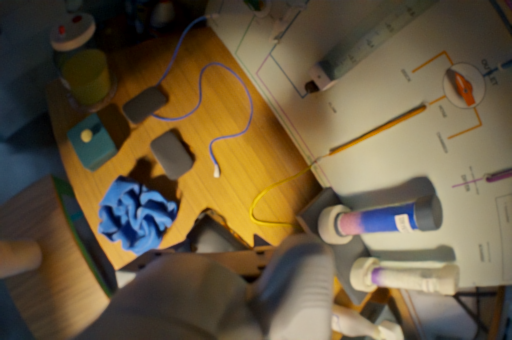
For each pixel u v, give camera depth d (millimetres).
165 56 470
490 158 162
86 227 896
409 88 213
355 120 298
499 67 112
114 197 300
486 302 284
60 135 309
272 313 79
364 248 408
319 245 85
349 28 227
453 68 158
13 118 655
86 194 316
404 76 210
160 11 494
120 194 307
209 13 401
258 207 477
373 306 507
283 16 285
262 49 357
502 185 157
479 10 99
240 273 115
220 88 518
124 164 369
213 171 453
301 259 82
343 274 366
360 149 317
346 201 398
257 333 69
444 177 225
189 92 476
